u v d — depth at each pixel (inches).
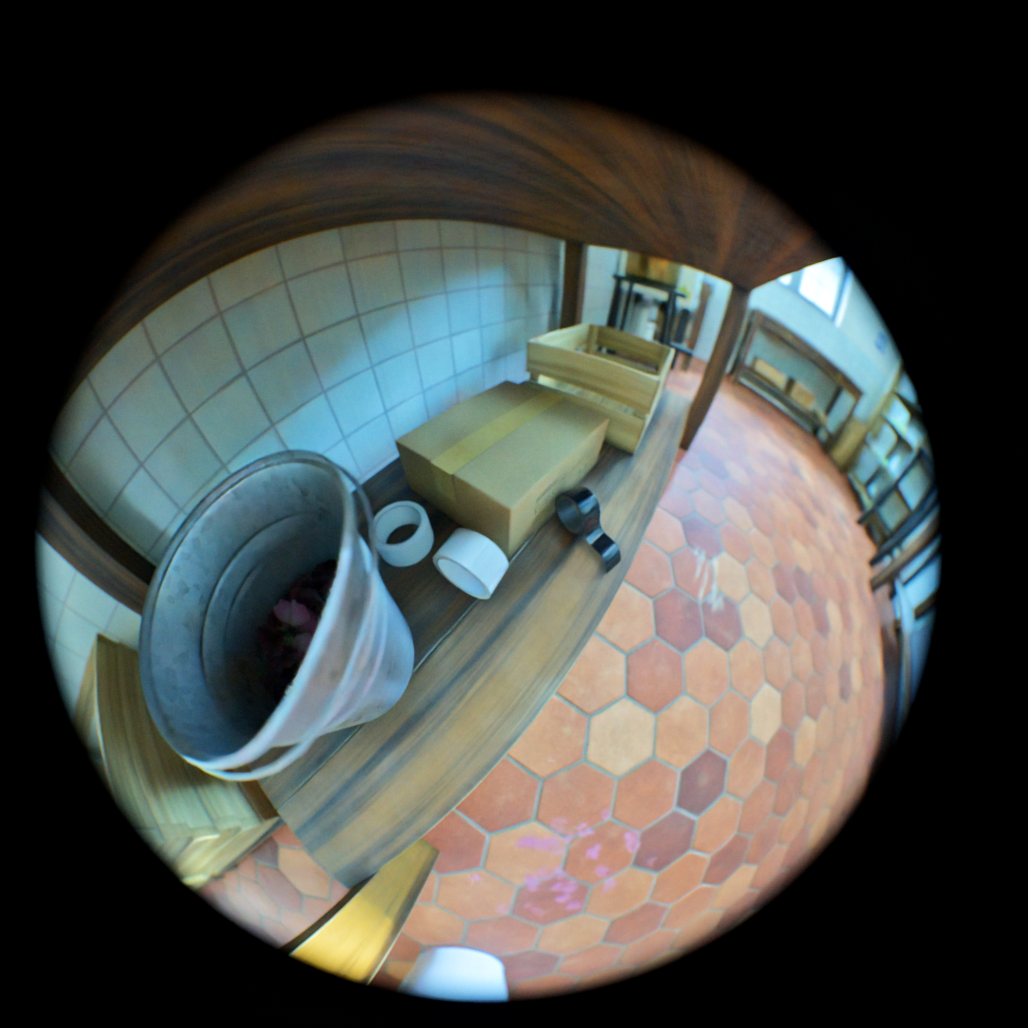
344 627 5.57
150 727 4.98
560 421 17.23
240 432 13.33
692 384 54.88
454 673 13.10
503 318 27.21
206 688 5.64
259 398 13.28
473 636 14.20
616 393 19.15
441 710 12.01
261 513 9.53
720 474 32.69
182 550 6.58
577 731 17.00
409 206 7.35
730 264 7.54
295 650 9.40
